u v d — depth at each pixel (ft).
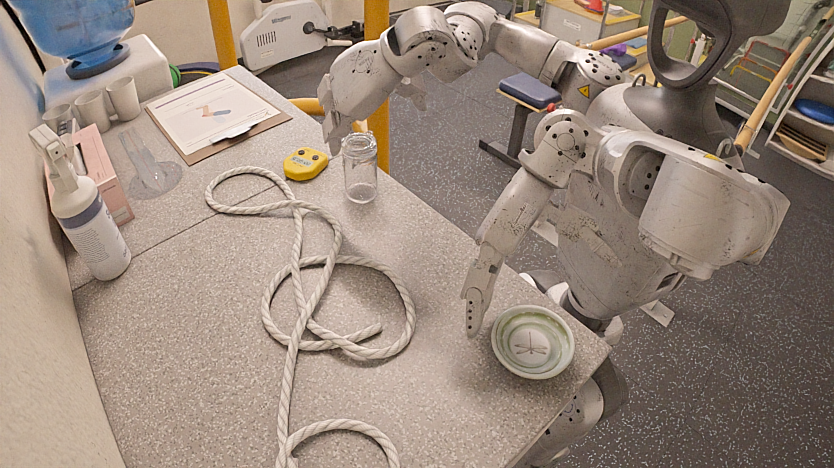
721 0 0.913
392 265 1.854
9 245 1.149
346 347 1.495
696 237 0.723
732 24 0.947
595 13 10.111
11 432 0.715
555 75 1.789
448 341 1.592
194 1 8.434
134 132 2.598
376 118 4.955
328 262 1.765
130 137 2.554
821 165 7.839
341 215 2.068
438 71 1.516
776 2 0.936
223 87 3.030
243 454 1.239
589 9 10.176
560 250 2.058
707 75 1.097
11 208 1.307
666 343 4.844
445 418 1.373
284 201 2.033
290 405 1.383
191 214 2.045
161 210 2.060
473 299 1.343
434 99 9.027
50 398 0.930
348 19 11.641
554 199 6.785
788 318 5.023
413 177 7.068
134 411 1.293
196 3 8.498
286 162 2.272
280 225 2.007
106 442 1.126
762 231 0.723
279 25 9.031
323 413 1.370
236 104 2.829
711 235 0.705
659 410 4.194
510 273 1.837
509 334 1.582
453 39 1.426
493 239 1.269
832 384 4.264
